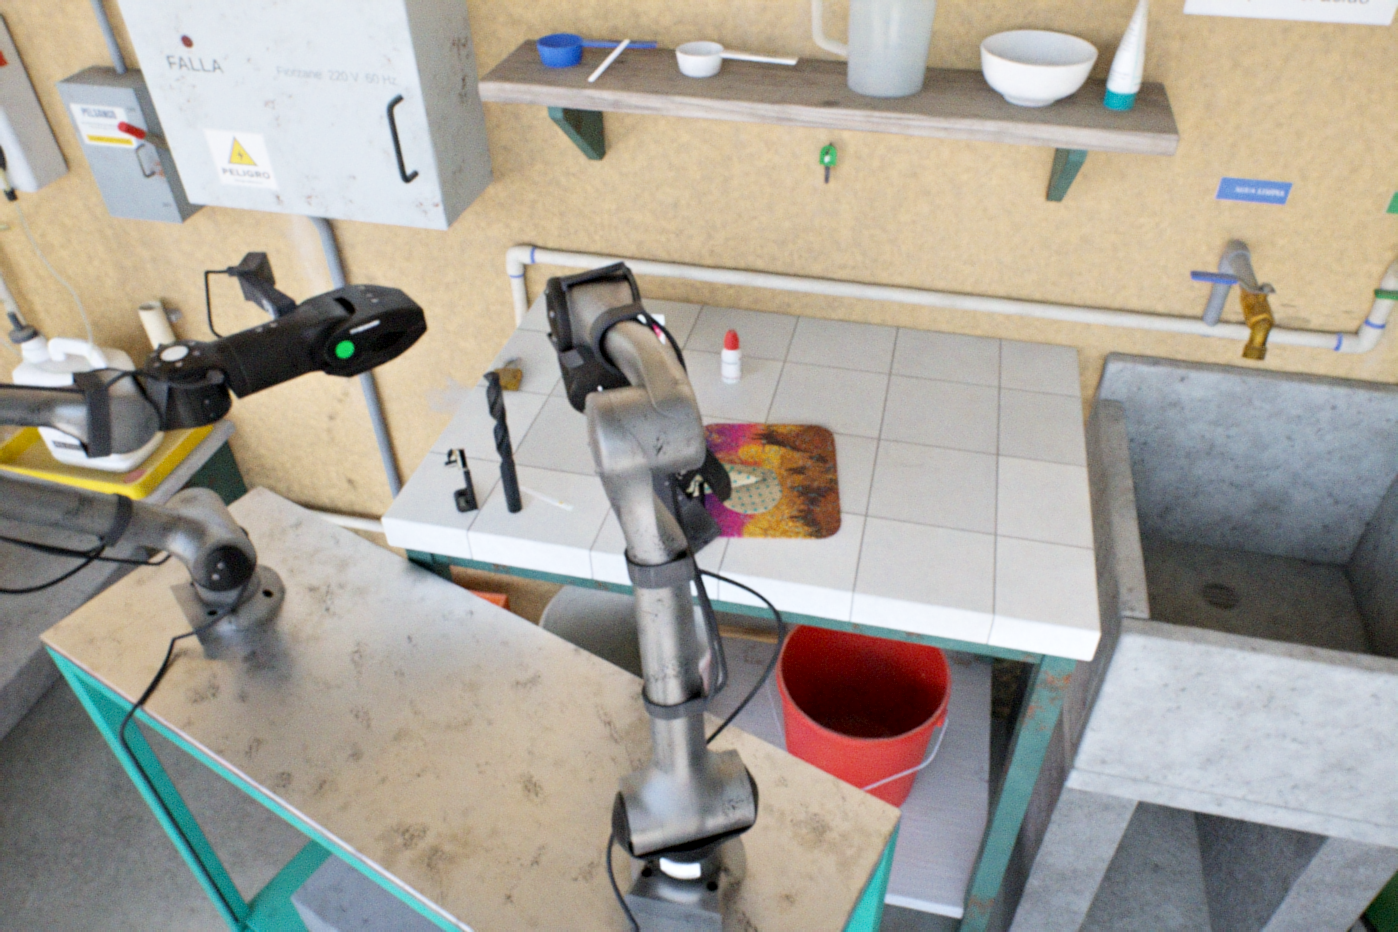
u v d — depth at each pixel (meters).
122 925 1.720
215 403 1.024
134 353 1.928
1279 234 1.311
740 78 1.246
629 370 0.732
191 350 1.008
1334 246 1.305
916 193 1.386
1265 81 1.204
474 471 1.264
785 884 0.921
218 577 1.088
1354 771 1.184
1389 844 1.251
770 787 0.998
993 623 1.081
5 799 1.906
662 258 1.539
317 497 2.072
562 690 1.091
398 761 1.024
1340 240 1.299
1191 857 1.802
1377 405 1.391
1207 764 1.234
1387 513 1.455
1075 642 1.071
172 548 1.079
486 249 1.601
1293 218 1.295
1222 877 1.683
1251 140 1.248
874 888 1.027
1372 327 1.335
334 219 1.630
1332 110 1.207
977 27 1.238
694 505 0.955
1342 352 1.366
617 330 0.731
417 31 1.247
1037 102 1.164
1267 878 1.505
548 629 1.616
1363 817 1.231
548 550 1.167
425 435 1.890
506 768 1.017
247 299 1.141
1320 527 1.535
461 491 1.224
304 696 1.086
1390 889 1.693
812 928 0.890
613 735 1.046
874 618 1.117
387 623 1.165
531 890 0.918
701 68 1.239
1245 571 1.567
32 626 2.103
